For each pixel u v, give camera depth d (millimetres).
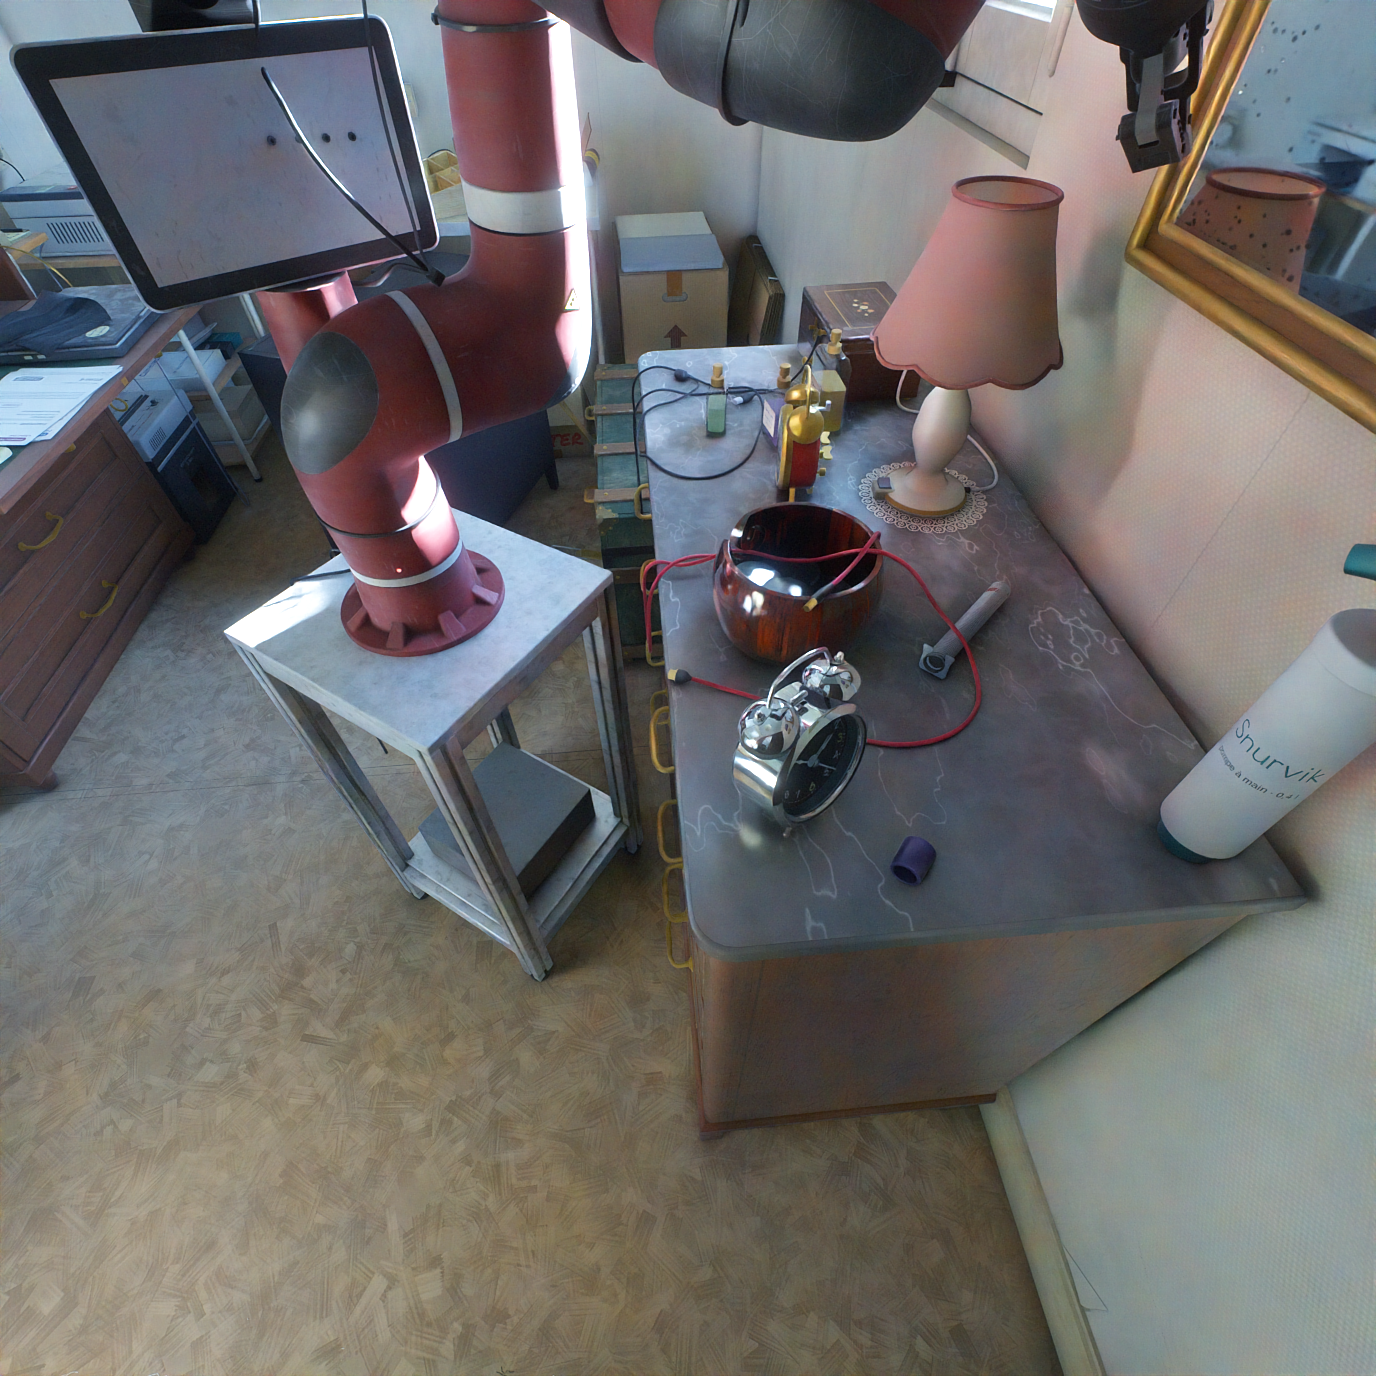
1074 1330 953
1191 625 676
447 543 833
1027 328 691
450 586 860
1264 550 590
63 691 1683
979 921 541
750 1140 1177
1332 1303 578
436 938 1410
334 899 1467
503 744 1417
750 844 587
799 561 735
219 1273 1069
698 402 1096
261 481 2522
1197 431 651
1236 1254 677
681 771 636
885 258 1389
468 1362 1002
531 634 885
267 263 593
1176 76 392
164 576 2056
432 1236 1096
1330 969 558
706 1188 1134
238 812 1609
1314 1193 587
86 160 494
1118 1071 838
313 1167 1157
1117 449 761
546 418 2274
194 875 1506
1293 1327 618
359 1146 1176
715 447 1007
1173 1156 754
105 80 479
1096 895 554
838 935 535
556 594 936
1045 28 872
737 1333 1019
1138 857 576
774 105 278
